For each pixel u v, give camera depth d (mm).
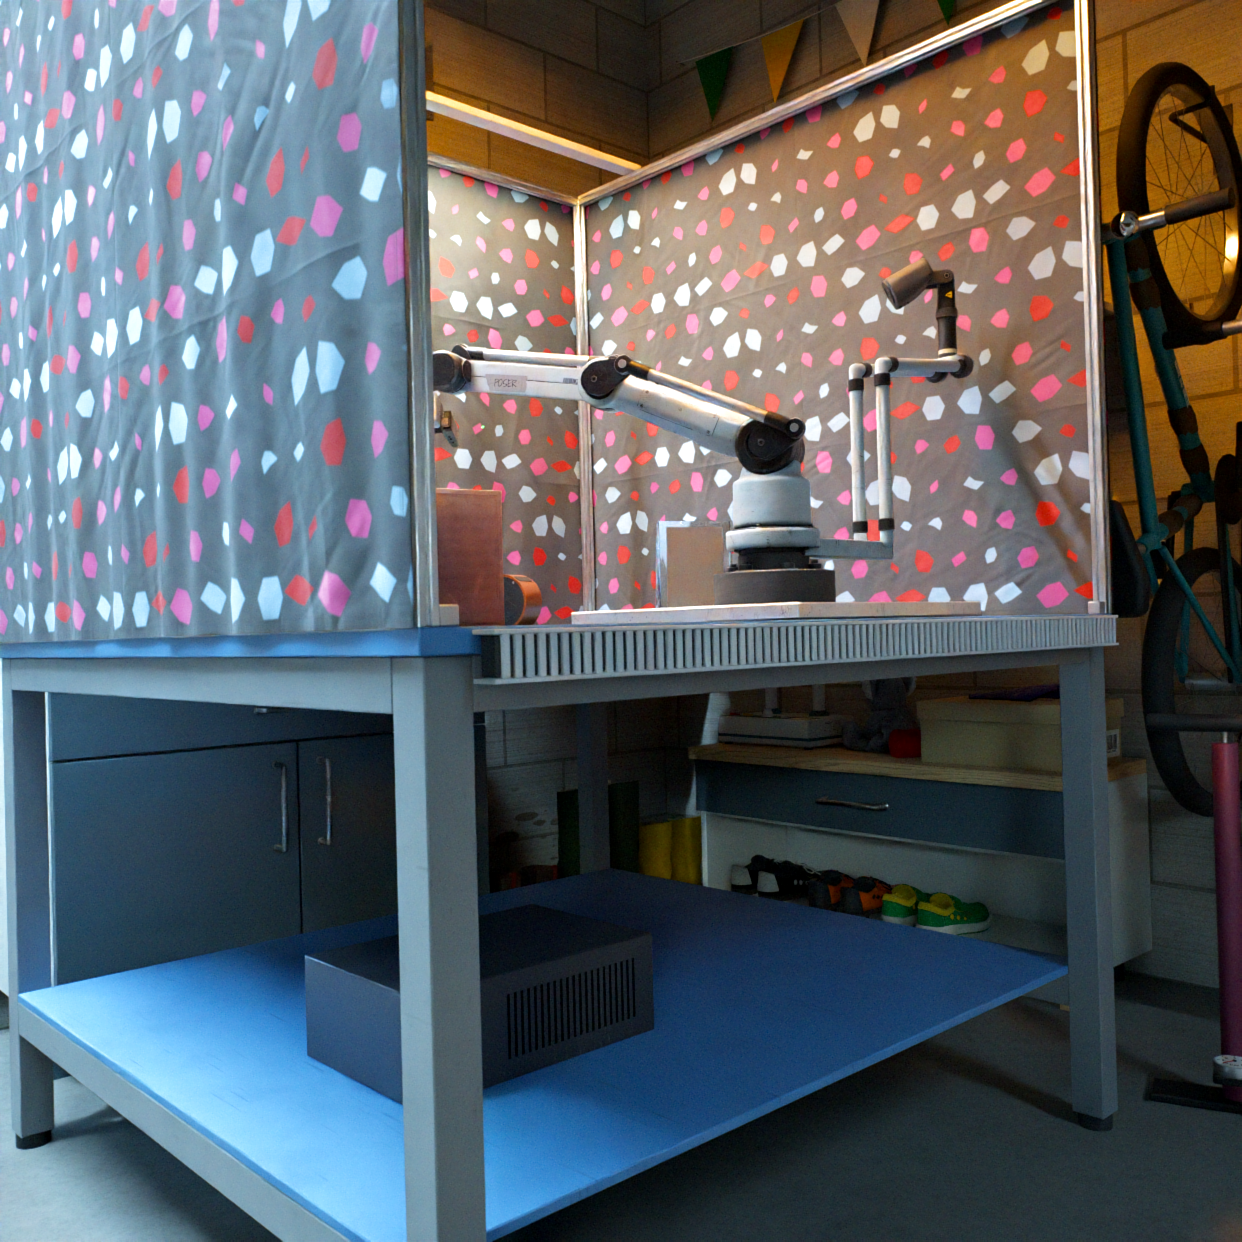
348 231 979
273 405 1083
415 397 919
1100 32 2502
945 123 1952
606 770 2563
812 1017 1547
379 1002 1324
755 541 1473
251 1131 1235
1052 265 1816
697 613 1367
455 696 950
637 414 1577
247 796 2205
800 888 2864
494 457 2458
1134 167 1928
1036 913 2627
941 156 1958
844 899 2656
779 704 3196
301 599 1046
